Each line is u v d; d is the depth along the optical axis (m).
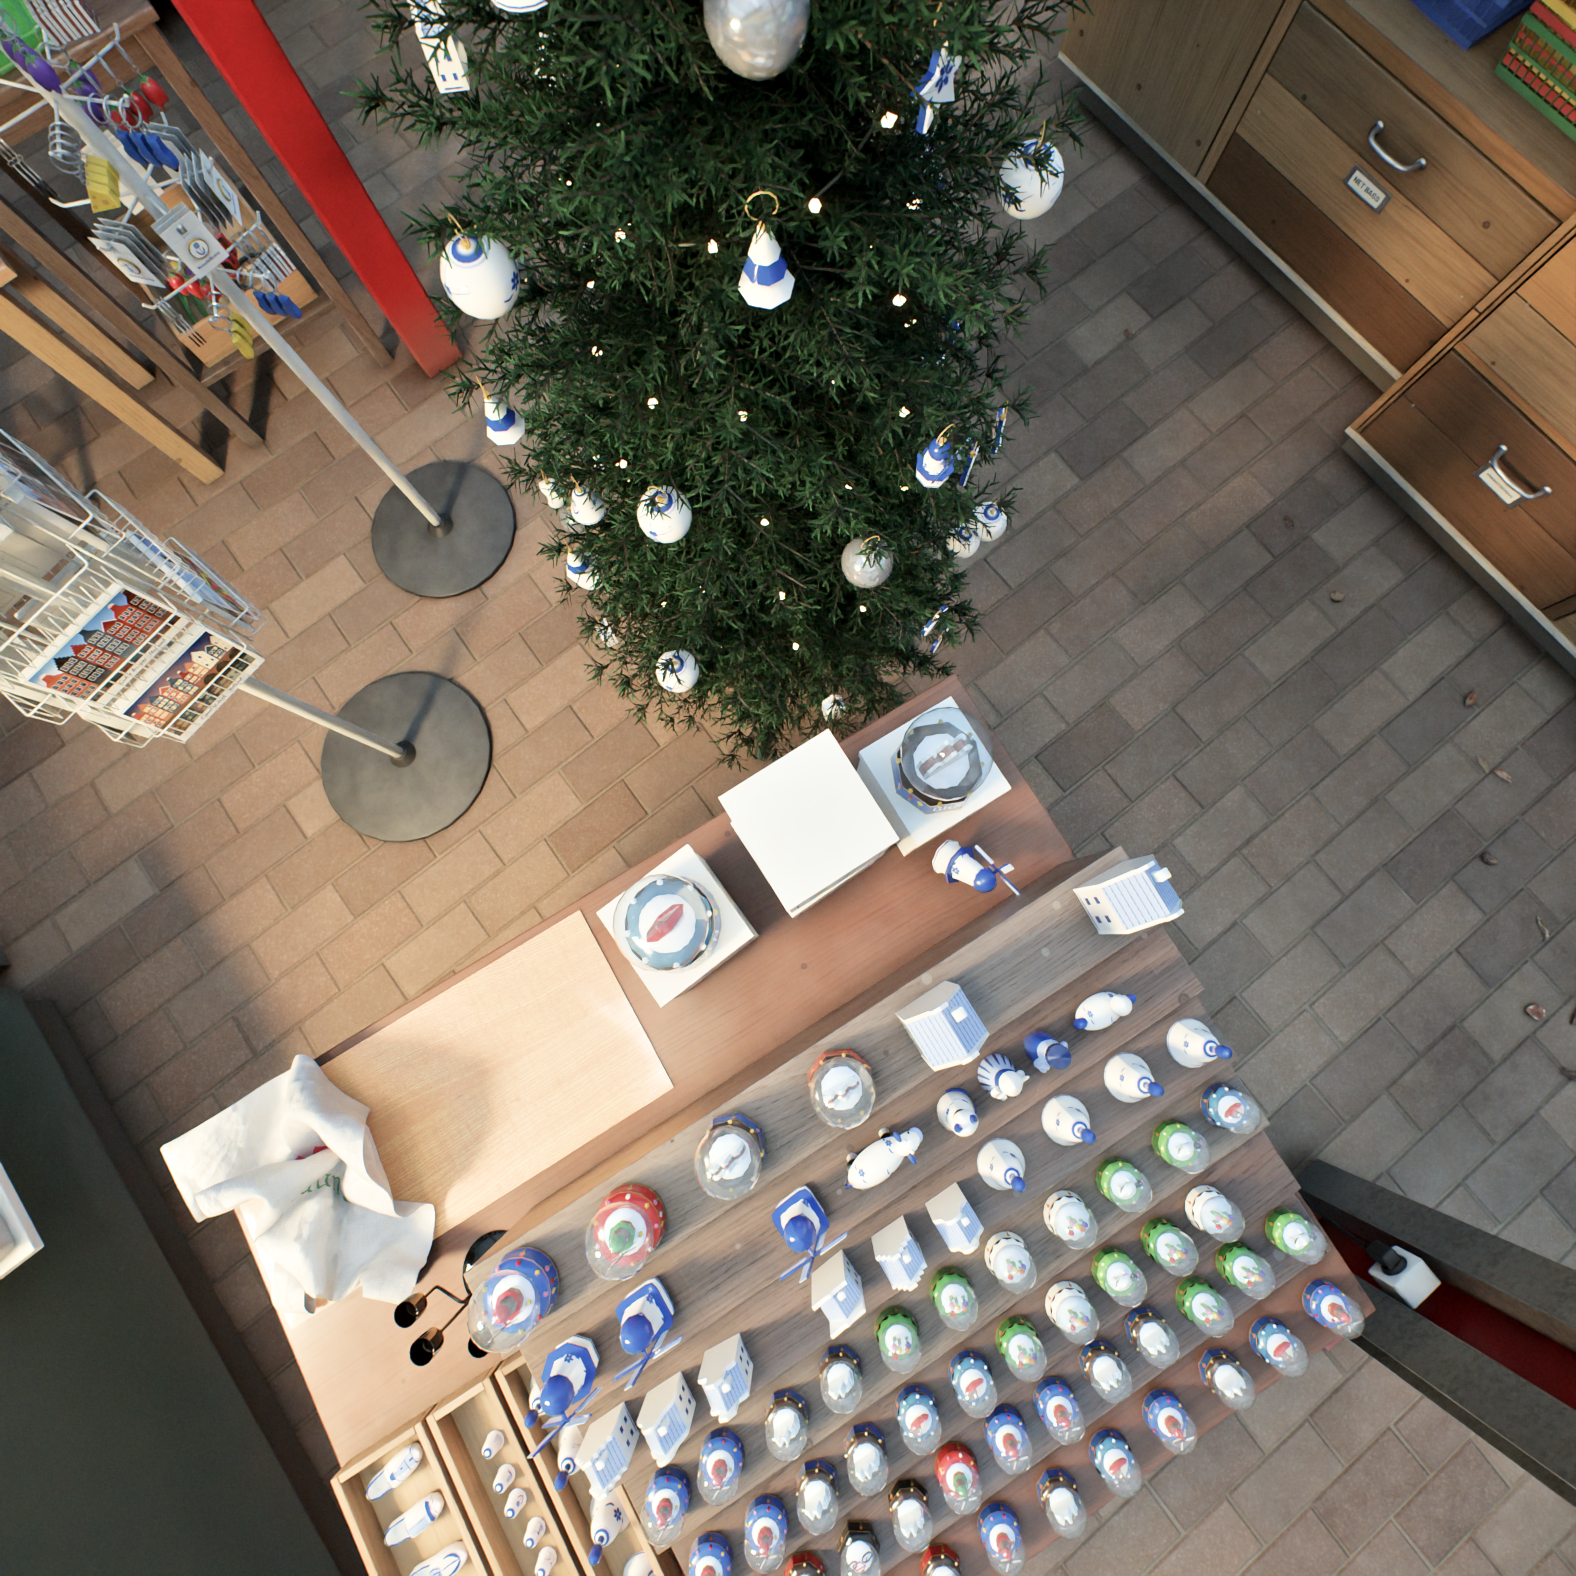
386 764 1.830
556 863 1.804
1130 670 1.866
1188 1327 0.968
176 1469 1.352
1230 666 1.865
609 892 1.112
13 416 2.040
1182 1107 0.947
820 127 0.598
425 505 1.840
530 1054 1.072
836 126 0.590
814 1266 0.889
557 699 1.876
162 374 2.056
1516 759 1.813
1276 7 1.619
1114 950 0.877
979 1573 0.955
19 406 2.045
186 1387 1.453
